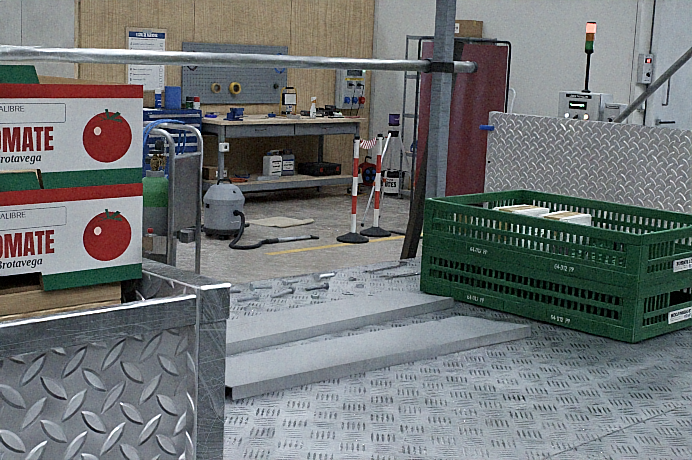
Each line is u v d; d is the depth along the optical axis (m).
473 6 11.819
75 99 1.111
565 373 2.081
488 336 2.255
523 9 11.349
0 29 15.849
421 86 9.587
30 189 1.090
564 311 2.422
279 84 11.907
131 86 1.155
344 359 2.038
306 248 8.961
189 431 1.167
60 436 1.065
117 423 1.109
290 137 12.259
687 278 2.439
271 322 2.316
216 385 1.179
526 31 11.345
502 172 4.829
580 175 4.537
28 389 1.033
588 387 1.999
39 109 1.085
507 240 2.520
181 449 1.172
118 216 1.167
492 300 2.563
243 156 11.834
